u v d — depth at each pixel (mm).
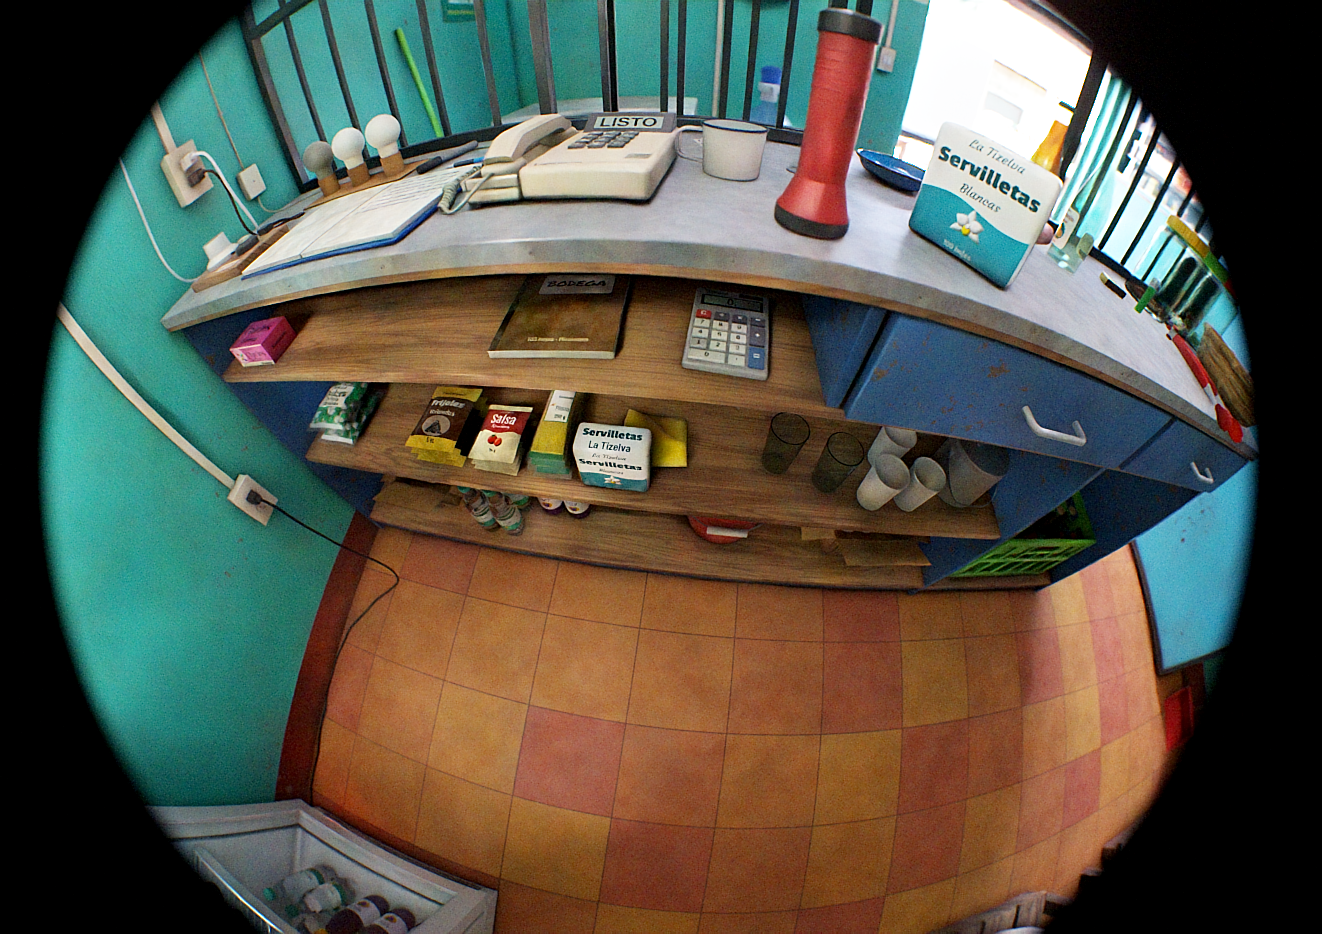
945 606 960
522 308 501
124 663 243
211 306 324
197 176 283
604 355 453
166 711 308
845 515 687
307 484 805
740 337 451
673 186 336
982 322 259
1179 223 199
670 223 283
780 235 276
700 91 1345
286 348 518
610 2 337
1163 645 637
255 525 635
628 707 865
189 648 410
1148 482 528
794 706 851
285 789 561
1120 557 953
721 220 288
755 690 881
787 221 278
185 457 442
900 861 571
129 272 242
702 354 438
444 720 822
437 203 335
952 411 359
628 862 642
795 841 652
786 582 958
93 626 195
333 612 893
